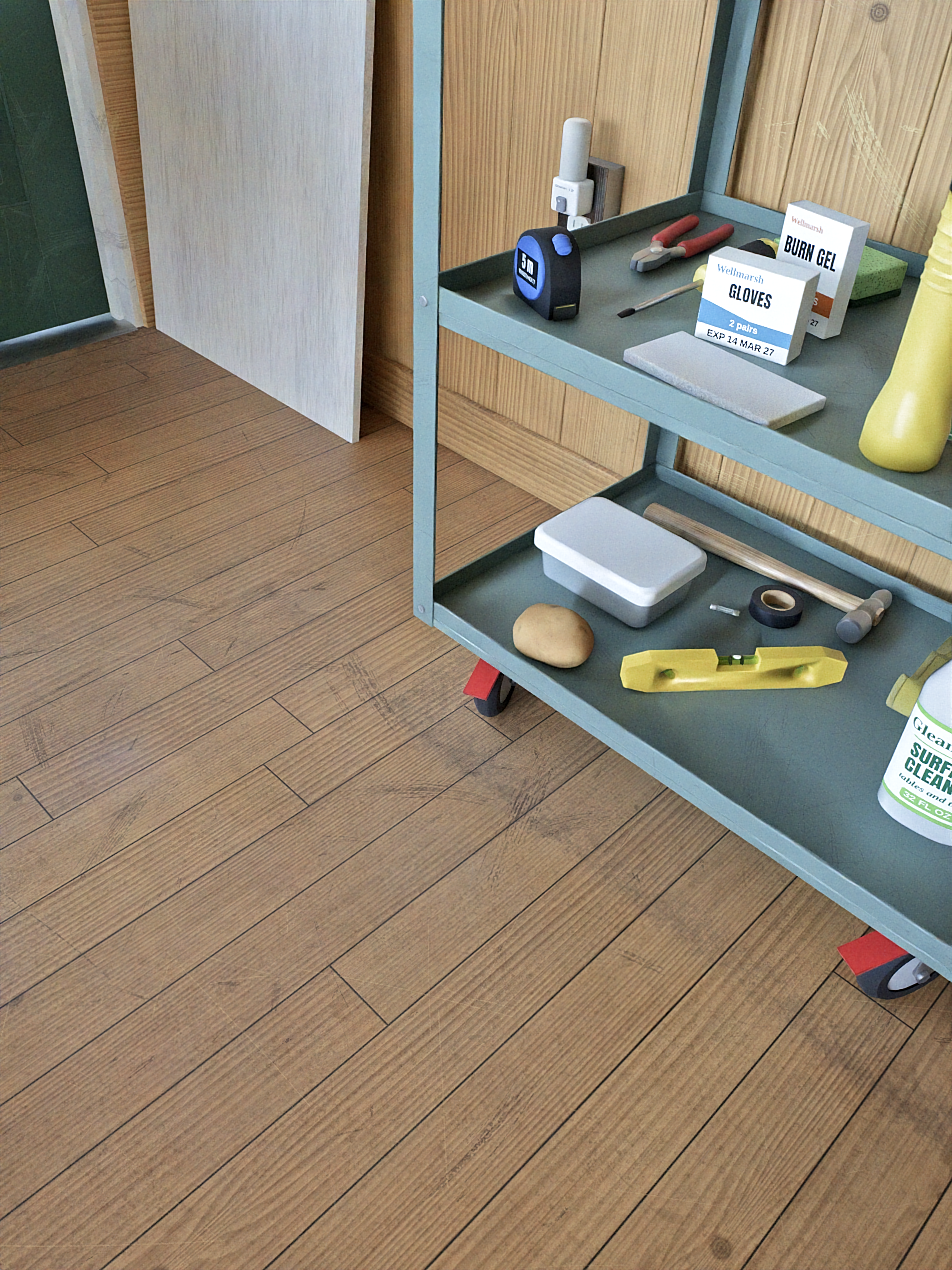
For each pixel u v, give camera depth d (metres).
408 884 1.020
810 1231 0.788
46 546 1.433
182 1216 0.778
